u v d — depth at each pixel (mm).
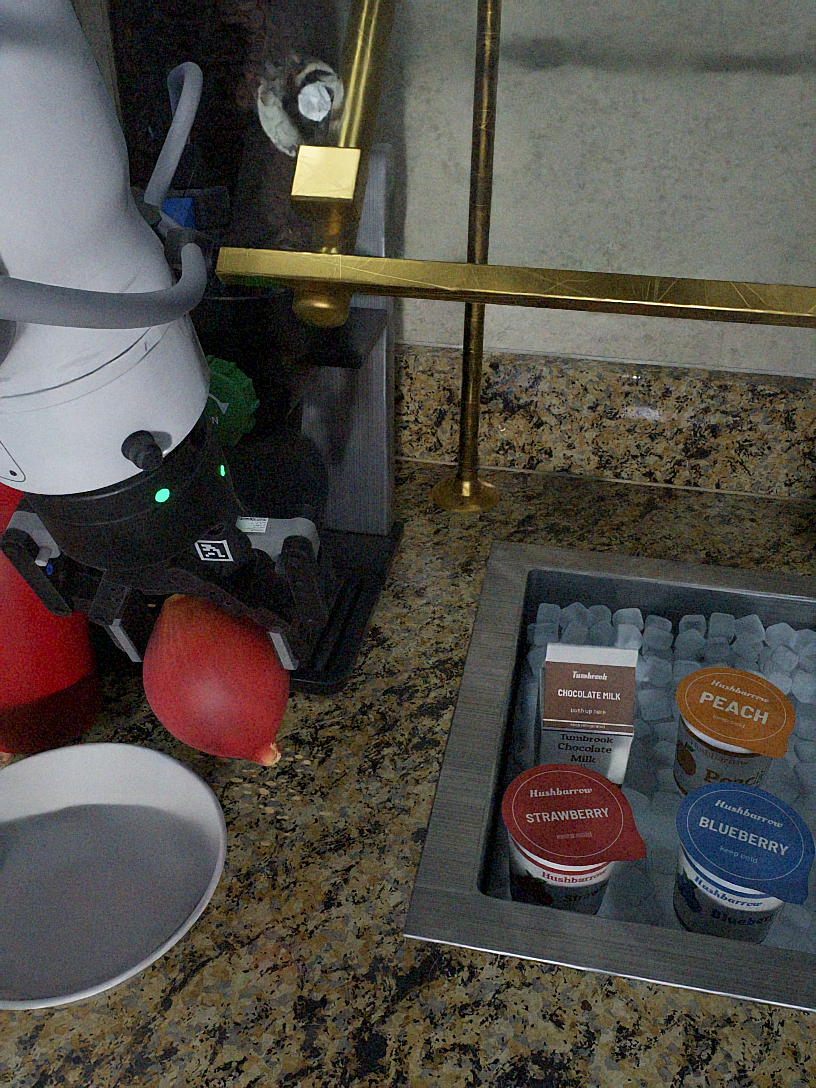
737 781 588
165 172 332
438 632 685
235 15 458
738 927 510
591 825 514
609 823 516
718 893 500
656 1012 452
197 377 333
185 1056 433
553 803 527
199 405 337
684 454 839
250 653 460
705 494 847
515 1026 445
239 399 536
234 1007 452
